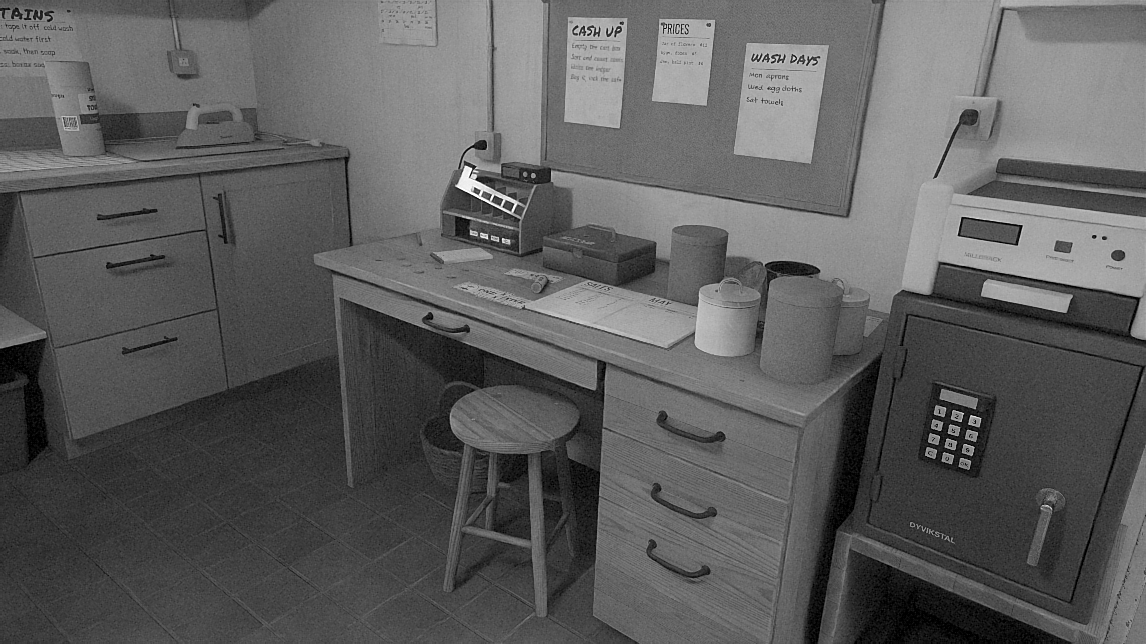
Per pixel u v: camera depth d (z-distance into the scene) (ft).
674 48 6.532
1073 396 4.159
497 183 7.666
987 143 5.326
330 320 10.189
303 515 7.473
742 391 4.588
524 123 7.846
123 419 8.400
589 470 8.388
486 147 8.065
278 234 9.306
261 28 10.256
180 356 8.712
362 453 7.911
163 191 8.143
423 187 9.053
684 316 5.672
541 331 5.466
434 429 8.284
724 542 5.022
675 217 7.008
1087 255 4.000
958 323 4.415
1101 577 4.303
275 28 10.065
